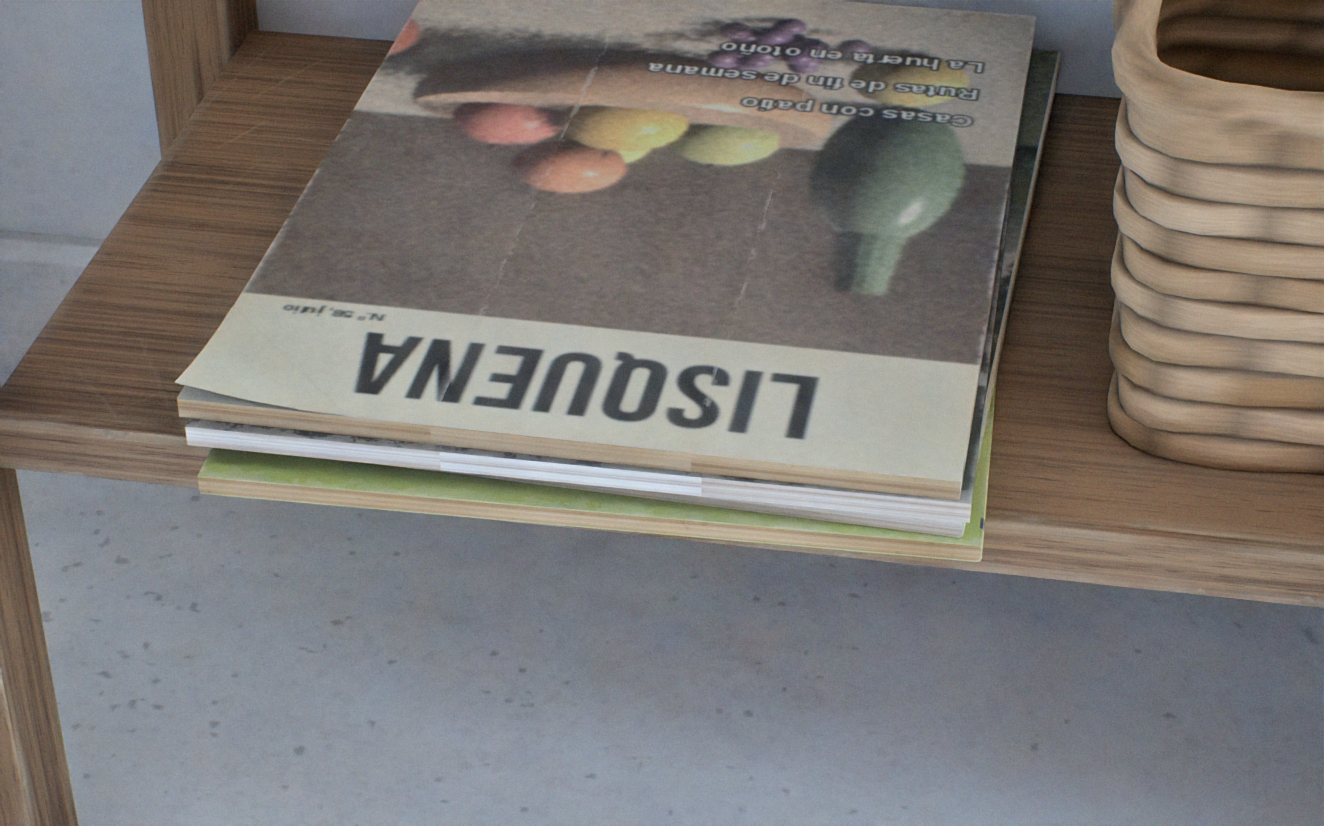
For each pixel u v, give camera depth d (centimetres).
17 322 104.6
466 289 74.8
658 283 75.0
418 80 85.5
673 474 68.3
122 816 85.9
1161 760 88.0
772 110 83.7
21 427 73.8
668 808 86.1
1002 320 75.6
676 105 84.0
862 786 87.0
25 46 98.6
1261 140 65.1
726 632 93.6
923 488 67.3
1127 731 89.2
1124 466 71.6
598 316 73.6
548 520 69.4
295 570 96.7
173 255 81.0
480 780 87.3
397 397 70.3
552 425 69.1
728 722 89.6
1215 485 70.8
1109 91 91.7
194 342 76.9
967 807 86.1
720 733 89.2
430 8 90.0
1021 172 82.8
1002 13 90.7
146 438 73.2
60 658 92.6
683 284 75.0
